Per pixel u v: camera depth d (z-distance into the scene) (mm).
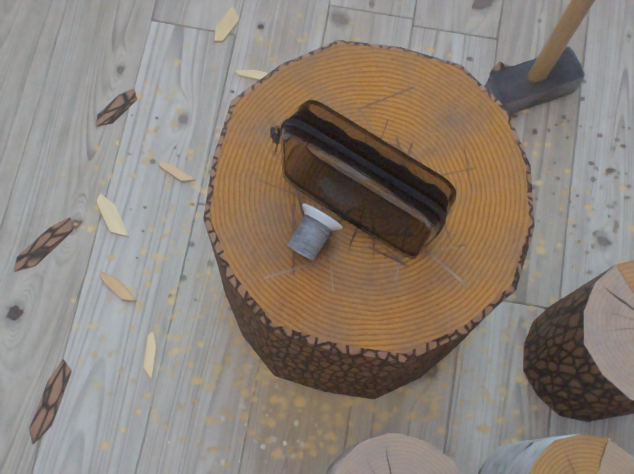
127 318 1397
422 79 1065
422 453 1052
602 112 1514
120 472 1328
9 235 1434
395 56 1074
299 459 1337
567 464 1051
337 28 1555
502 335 1398
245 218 1010
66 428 1346
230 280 993
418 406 1363
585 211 1461
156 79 1520
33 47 1534
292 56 1537
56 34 1543
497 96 1451
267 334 1037
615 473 1050
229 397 1363
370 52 1075
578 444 1058
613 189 1473
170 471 1329
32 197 1454
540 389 1341
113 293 1408
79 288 1410
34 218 1443
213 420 1352
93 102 1505
